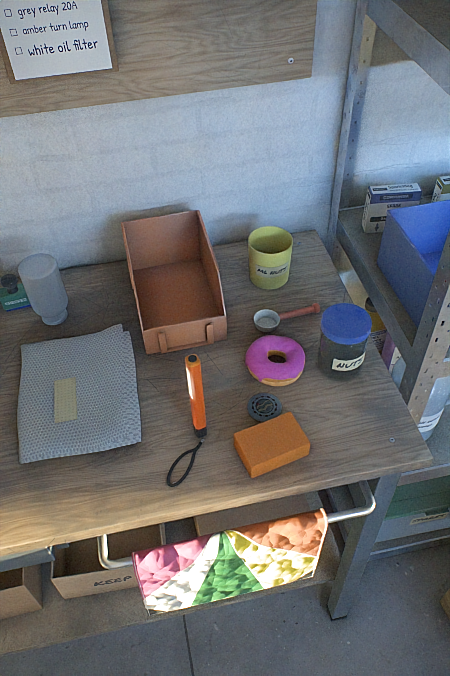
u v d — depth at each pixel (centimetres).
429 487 148.8
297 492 88.7
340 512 90.4
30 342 108.9
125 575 137.7
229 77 99.5
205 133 108.2
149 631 154.7
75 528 84.3
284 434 89.5
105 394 97.1
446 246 81.4
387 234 106.3
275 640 152.2
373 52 103.5
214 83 99.8
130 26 90.6
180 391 100.1
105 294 116.9
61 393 97.5
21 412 95.5
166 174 112.8
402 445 91.5
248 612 157.0
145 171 111.4
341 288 115.7
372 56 104.0
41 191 110.0
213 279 108.7
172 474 89.5
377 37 101.7
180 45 94.1
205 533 132.0
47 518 85.4
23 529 84.4
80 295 117.0
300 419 95.4
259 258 110.4
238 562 92.3
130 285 118.5
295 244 125.3
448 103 114.1
